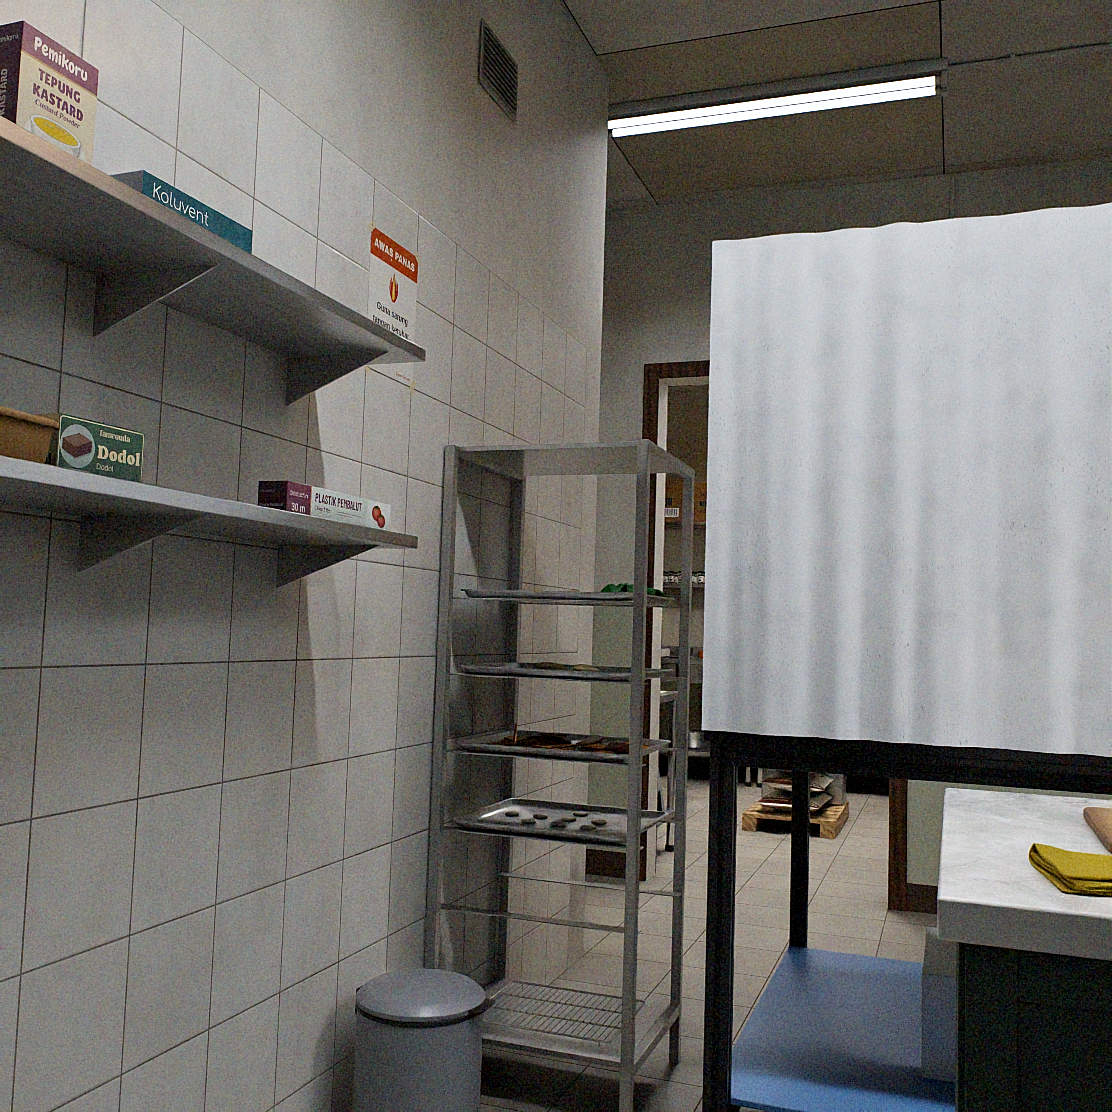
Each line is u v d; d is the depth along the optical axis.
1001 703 1.813
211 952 1.785
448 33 2.592
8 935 1.401
